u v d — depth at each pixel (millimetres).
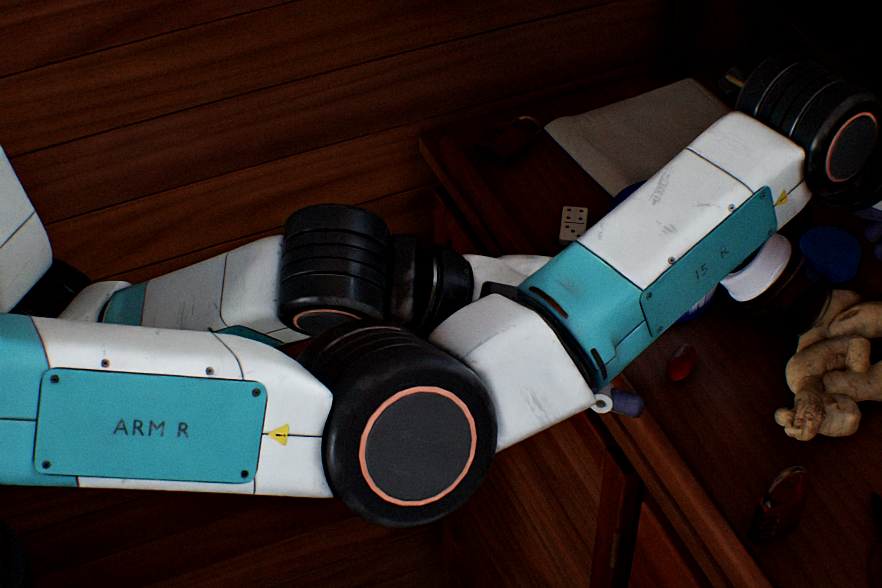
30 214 1006
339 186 1399
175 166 1297
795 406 1056
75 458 631
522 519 1443
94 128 1230
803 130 769
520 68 1392
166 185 1307
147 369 639
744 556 962
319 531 1772
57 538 1576
